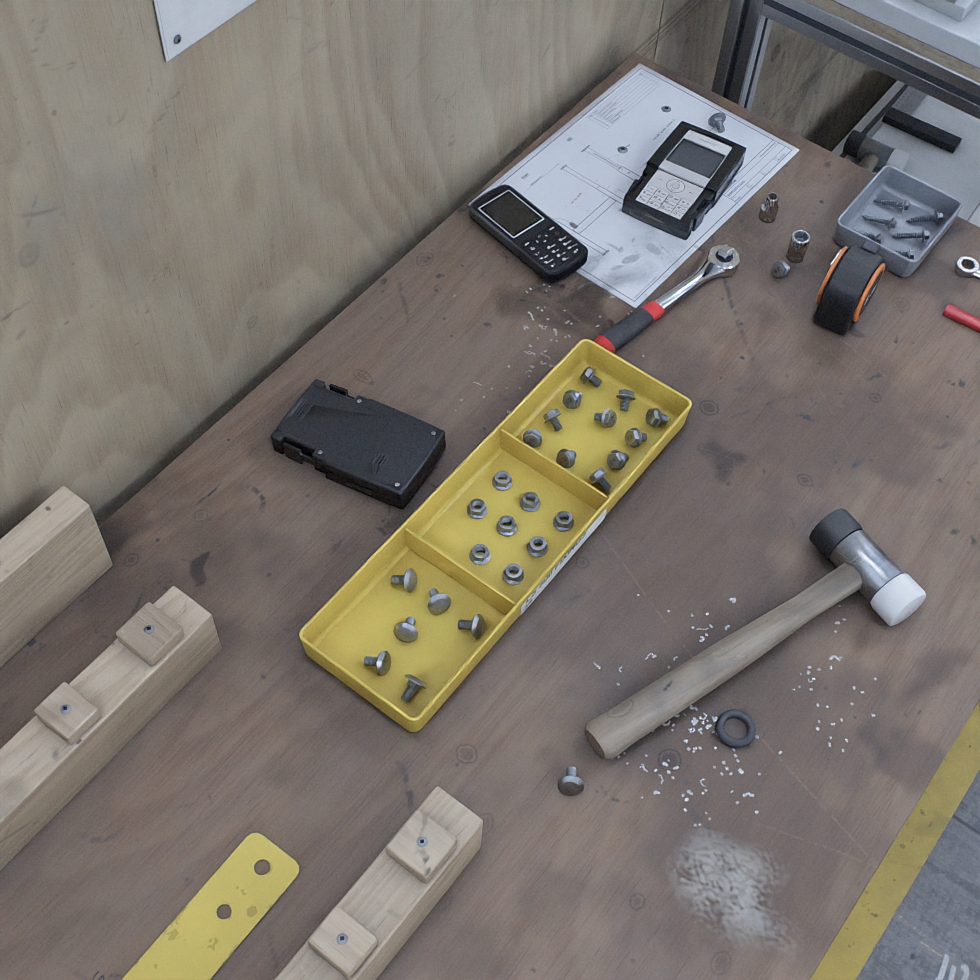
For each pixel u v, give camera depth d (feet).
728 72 5.048
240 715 3.342
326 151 3.689
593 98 4.705
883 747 3.359
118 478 3.718
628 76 4.779
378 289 4.161
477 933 3.062
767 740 3.358
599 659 3.468
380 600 3.532
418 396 3.930
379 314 4.103
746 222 4.388
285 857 3.138
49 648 3.425
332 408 3.796
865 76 7.980
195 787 3.232
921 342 4.123
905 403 3.985
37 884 3.086
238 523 3.659
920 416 3.960
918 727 3.394
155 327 3.478
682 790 3.275
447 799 3.042
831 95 7.591
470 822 3.013
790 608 3.472
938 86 4.509
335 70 3.518
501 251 4.272
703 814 3.243
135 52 2.877
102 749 3.190
